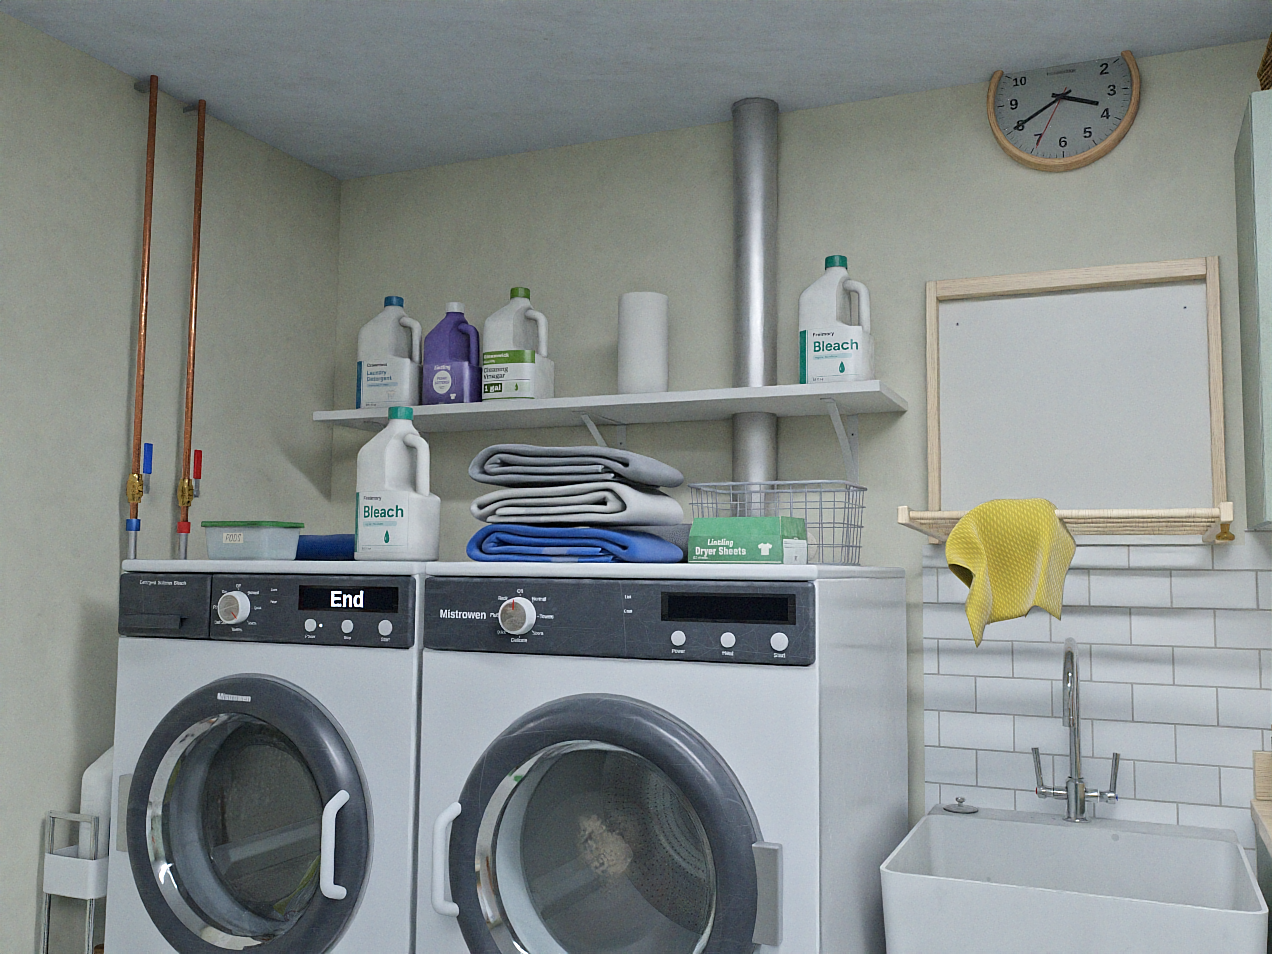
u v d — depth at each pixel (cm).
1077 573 231.3
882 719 208.4
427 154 293.7
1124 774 224.9
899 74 243.7
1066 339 234.9
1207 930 164.8
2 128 219.3
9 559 218.5
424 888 189.7
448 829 188.8
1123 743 225.4
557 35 227.4
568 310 282.7
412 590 194.9
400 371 276.9
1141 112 233.6
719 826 165.3
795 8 215.5
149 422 250.6
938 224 248.2
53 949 225.4
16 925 218.1
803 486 255.4
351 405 306.6
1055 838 217.9
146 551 249.0
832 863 171.9
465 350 277.6
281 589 205.5
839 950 174.6
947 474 242.2
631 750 172.6
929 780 239.4
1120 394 230.0
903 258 250.6
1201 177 228.2
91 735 234.8
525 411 253.8
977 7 214.4
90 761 234.4
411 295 301.8
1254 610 218.3
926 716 240.7
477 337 273.5
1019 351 238.4
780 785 167.4
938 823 226.4
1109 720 226.7
